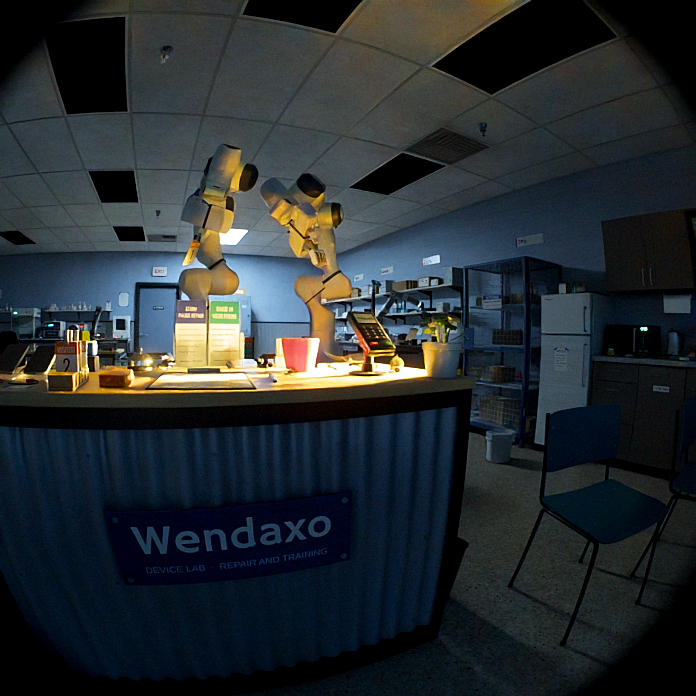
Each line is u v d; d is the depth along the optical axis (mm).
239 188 1202
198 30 1543
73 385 623
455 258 5167
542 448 3166
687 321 2257
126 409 667
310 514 831
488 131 2785
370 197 4802
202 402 721
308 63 2015
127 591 659
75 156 2818
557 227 3582
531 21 1324
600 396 2625
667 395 2035
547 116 2334
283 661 828
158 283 7735
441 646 998
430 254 5673
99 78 1753
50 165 2841
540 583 1278
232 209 1541
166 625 695
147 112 2378
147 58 1701
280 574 816
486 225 4584
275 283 8892
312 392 817
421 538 988
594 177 3040
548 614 1052
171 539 697
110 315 7330
